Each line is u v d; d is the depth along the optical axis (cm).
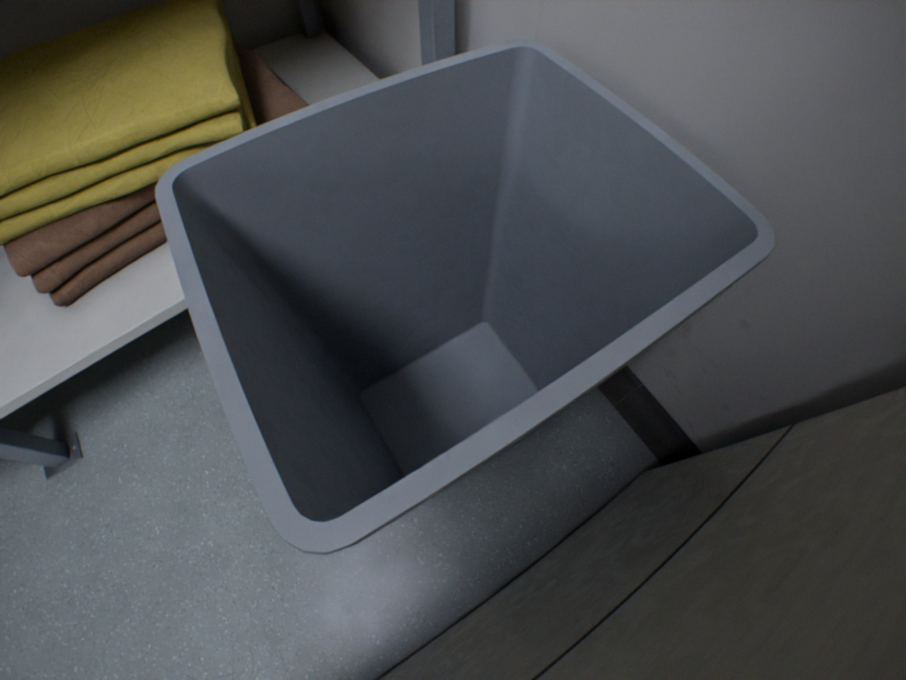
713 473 38.2
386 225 43.3
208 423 67.8
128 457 64.5
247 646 52.9
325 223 38.2
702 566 23.8
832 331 31.5
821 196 27.1
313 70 78.8
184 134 44.9
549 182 42.1
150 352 73.5
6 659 49.4
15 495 60.4
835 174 25.5
